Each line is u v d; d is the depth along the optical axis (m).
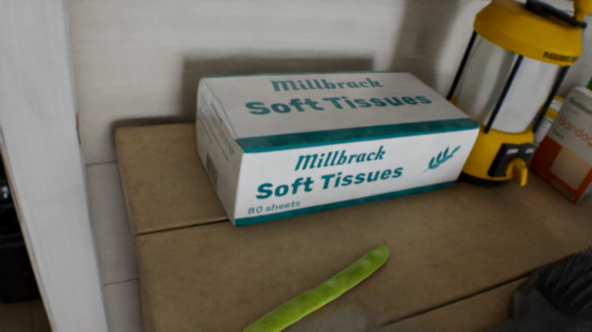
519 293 0.305
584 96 0.415
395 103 0.391
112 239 0.524
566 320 0.285
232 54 0.442
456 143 0.385
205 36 0.419
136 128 0.418
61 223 0.460
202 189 0.362
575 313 0.287
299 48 0.469
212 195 0.358
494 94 0.391
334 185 0.349
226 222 0.336
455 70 0.585
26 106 0.371
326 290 0.291
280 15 0.437
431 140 0.367
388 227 0.363
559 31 0.346
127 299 0.599
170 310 0.265
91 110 0.417
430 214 0.386
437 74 0.576
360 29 0.485
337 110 0.360
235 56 0.445
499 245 0.367
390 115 0.369
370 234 0.352
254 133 0.310
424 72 0.564
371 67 0.524
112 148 0.452
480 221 0.390
